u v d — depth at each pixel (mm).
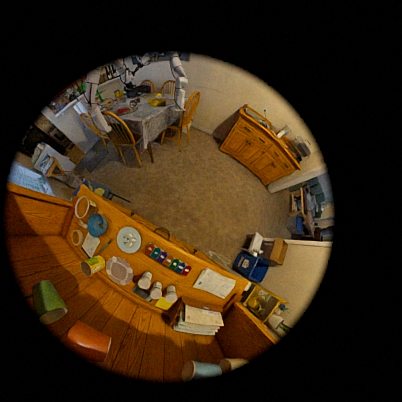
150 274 336
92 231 334
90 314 148
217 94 577
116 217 381
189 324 217
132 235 366
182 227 1188
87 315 138
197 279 341
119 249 364
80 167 1346
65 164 1085
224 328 227
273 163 792
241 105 549
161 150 1344
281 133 415
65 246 322
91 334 55
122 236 365
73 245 355
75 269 269
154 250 364
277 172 841
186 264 345
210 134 1407
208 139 1393
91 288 252
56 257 225
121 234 365
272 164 806
